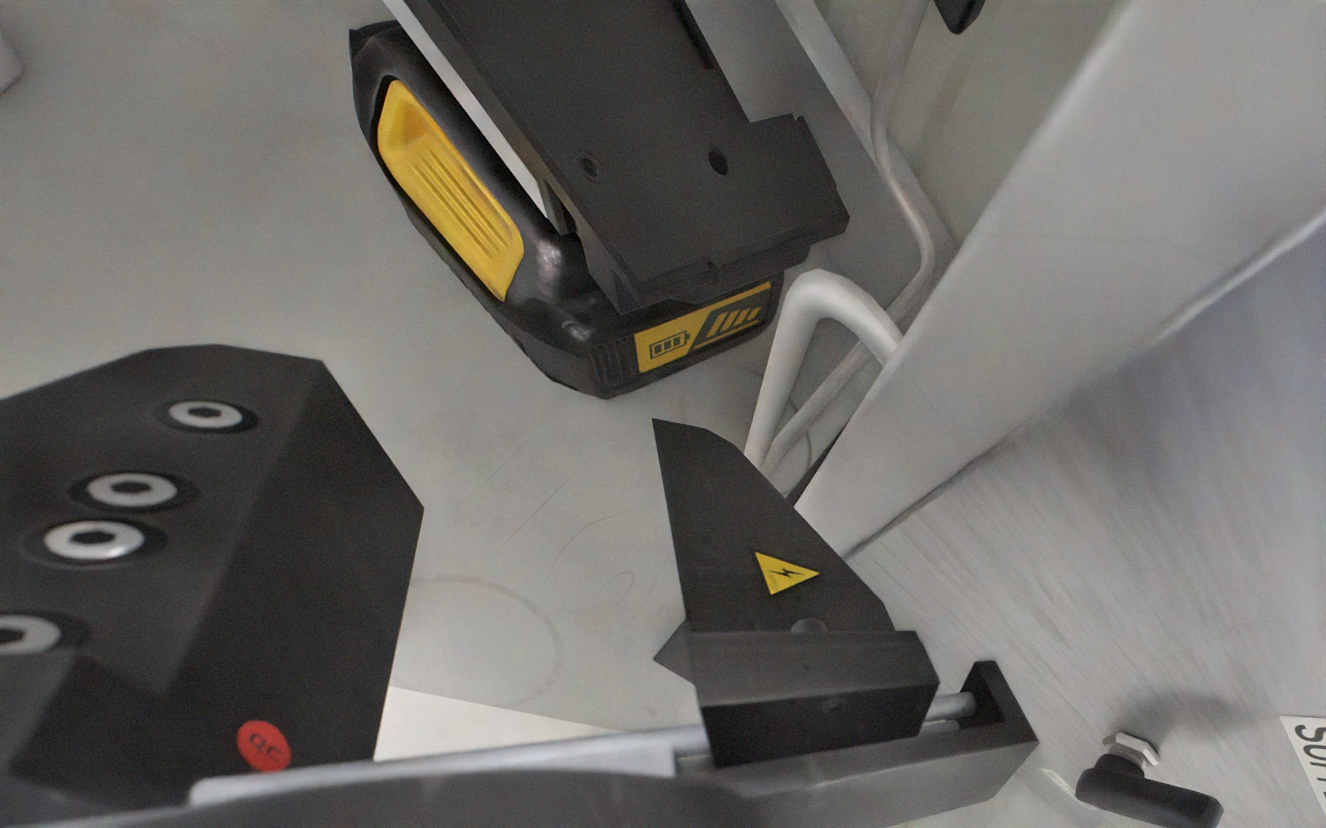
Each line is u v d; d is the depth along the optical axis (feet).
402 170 0.436
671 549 0.711
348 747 0.198
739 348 0.722
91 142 0.417
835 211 0.502
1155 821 0.405
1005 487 0.252
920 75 0.571
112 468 0.166
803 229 0.487
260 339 0.481
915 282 0.623
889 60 0.490
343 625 0.208
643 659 0.713
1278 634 0.241
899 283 0.753
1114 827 0.881
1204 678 0.310
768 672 0.194
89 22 0.409
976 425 0.241
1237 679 0.292
